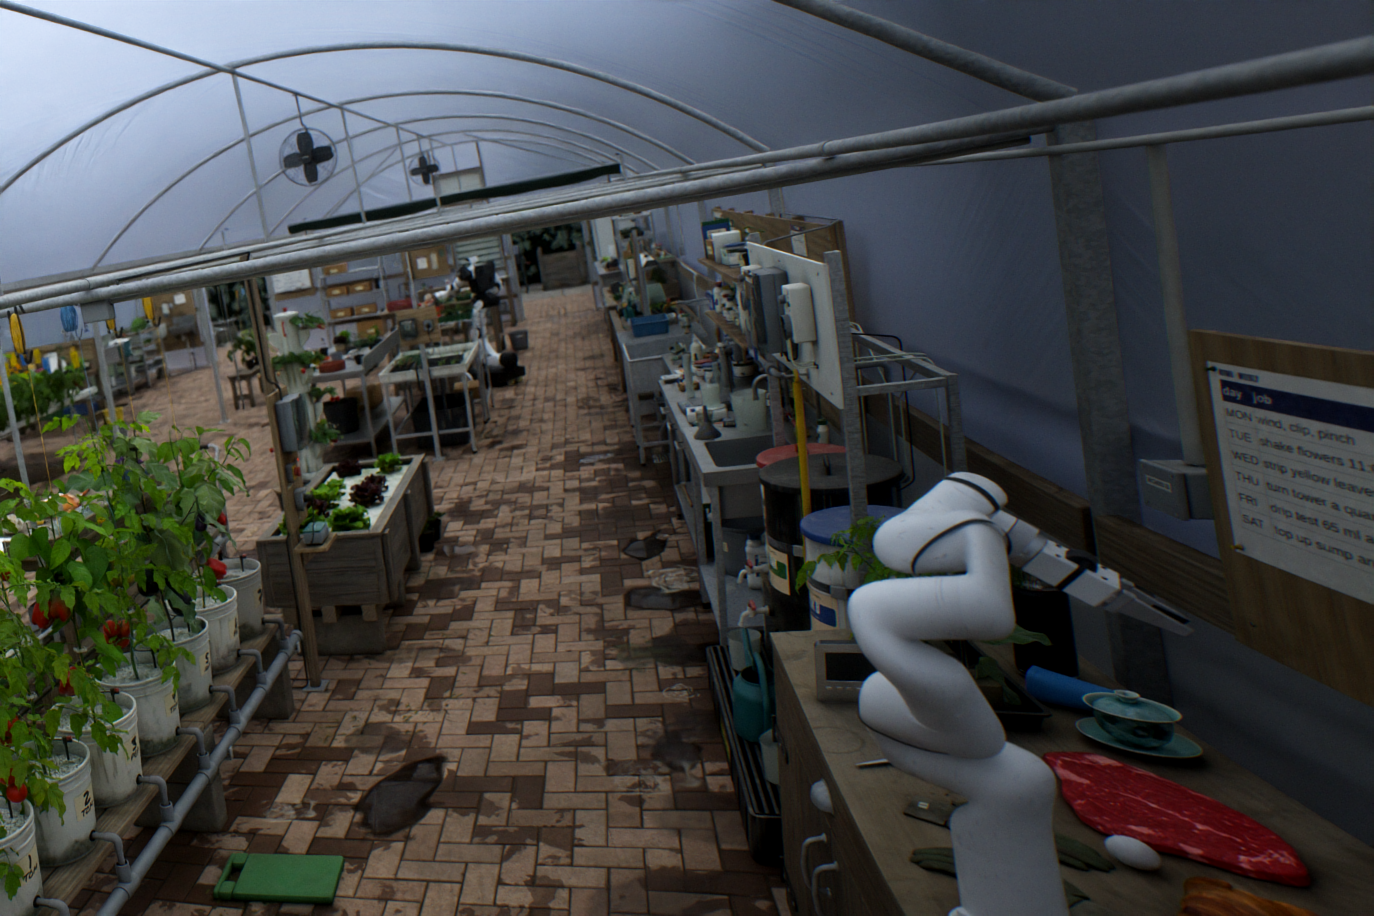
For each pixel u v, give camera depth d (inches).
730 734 115.14
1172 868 51.79
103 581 122.23
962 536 45.48
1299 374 51.84
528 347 511.54
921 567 47.34
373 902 112.20
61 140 245.59
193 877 126.84
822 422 130.09
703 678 141.81
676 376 208.81
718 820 107.98
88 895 127.66
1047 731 63.65
